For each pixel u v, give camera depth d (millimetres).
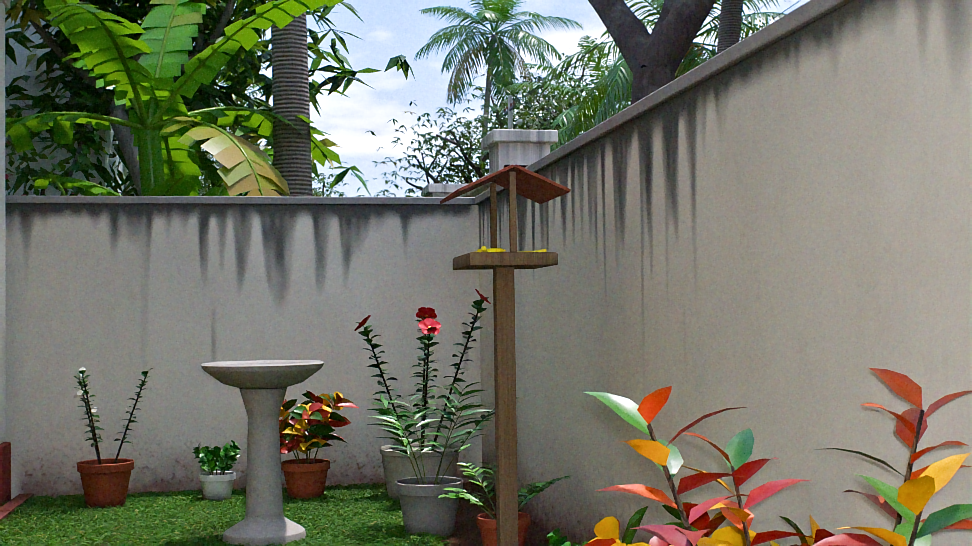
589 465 4284
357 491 5993
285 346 6295
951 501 2016
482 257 3678
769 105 2730
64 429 6087
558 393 4731
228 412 6232
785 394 2659
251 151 7351
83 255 6132
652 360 3574
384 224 6409
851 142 2350
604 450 4092
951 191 2008
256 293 6278
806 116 2544
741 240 2897
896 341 2188
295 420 5855
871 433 2281
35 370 6072
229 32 7827
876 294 2258
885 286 2225
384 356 6385
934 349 2064
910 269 2138
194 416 6201
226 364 4933
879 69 2240
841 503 2403
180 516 5326
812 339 2525
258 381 4619
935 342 2060
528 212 5243
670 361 3415
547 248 4895
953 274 2005
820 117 2480
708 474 1604
